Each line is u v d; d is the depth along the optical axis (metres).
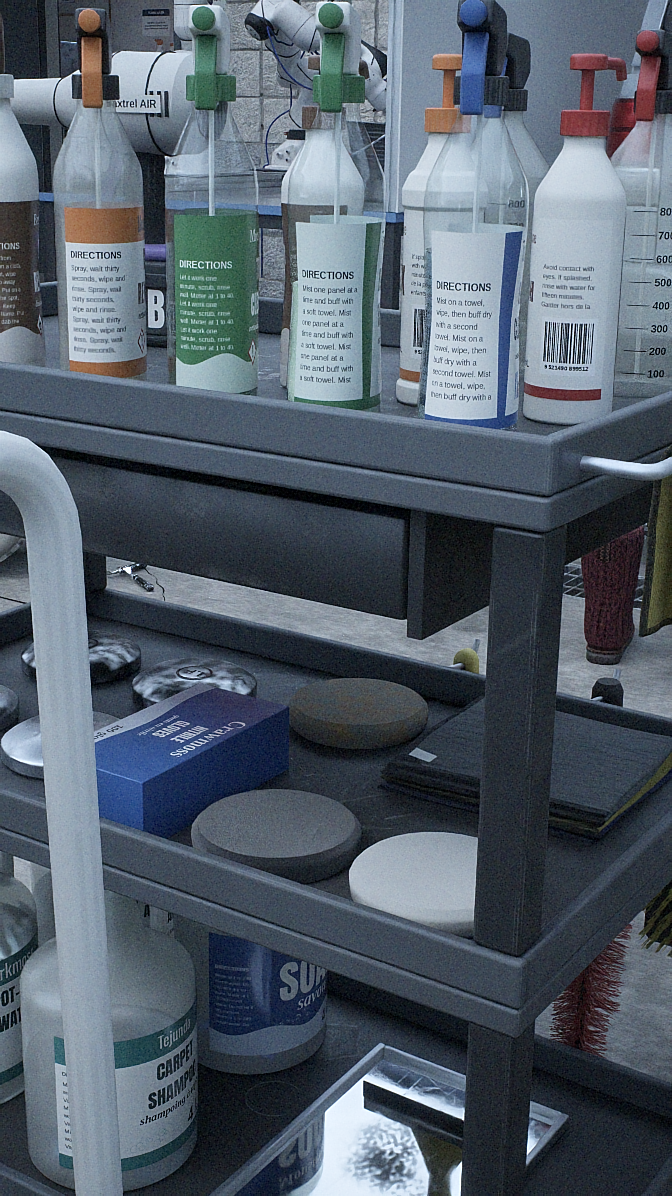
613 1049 1.928
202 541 1.100
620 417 0.981
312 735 1.437
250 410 1.017
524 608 0.944
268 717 1.341
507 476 0.924
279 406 1.004
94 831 0.658
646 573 0.987
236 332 1.084
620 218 1.089
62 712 0.633
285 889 1.104
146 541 1.129
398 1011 1.678
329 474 0.995
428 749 1.366
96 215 1.108
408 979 1.061
